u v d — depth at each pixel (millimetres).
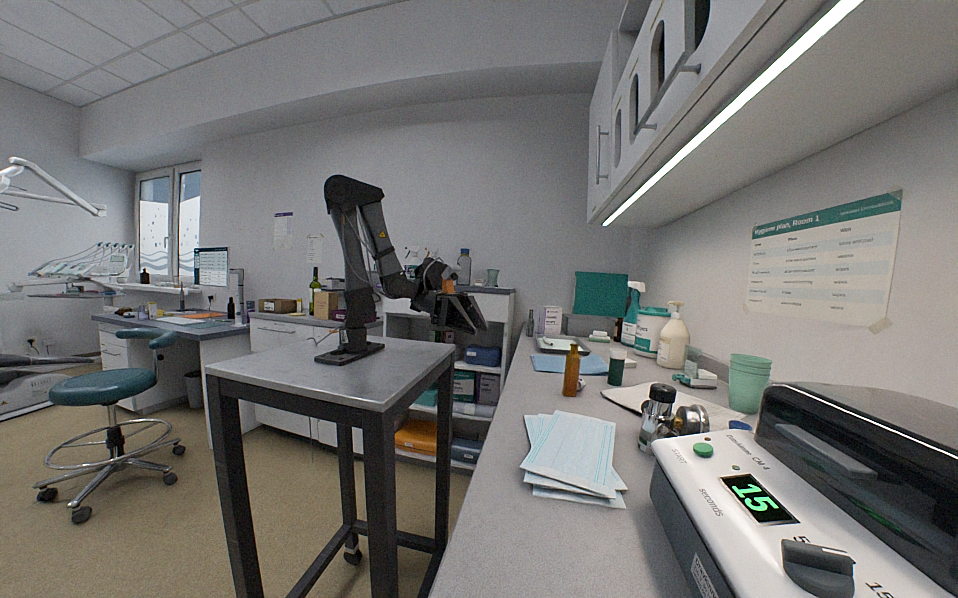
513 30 1332
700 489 186
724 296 692
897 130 306
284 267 2062
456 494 1366
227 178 2155
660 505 223
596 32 1245
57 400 906
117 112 2121
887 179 320
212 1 1380
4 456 1138
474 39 1380
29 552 754
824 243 414
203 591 756
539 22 1300
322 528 1072
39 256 2138
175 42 1644
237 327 1652
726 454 213
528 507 253
